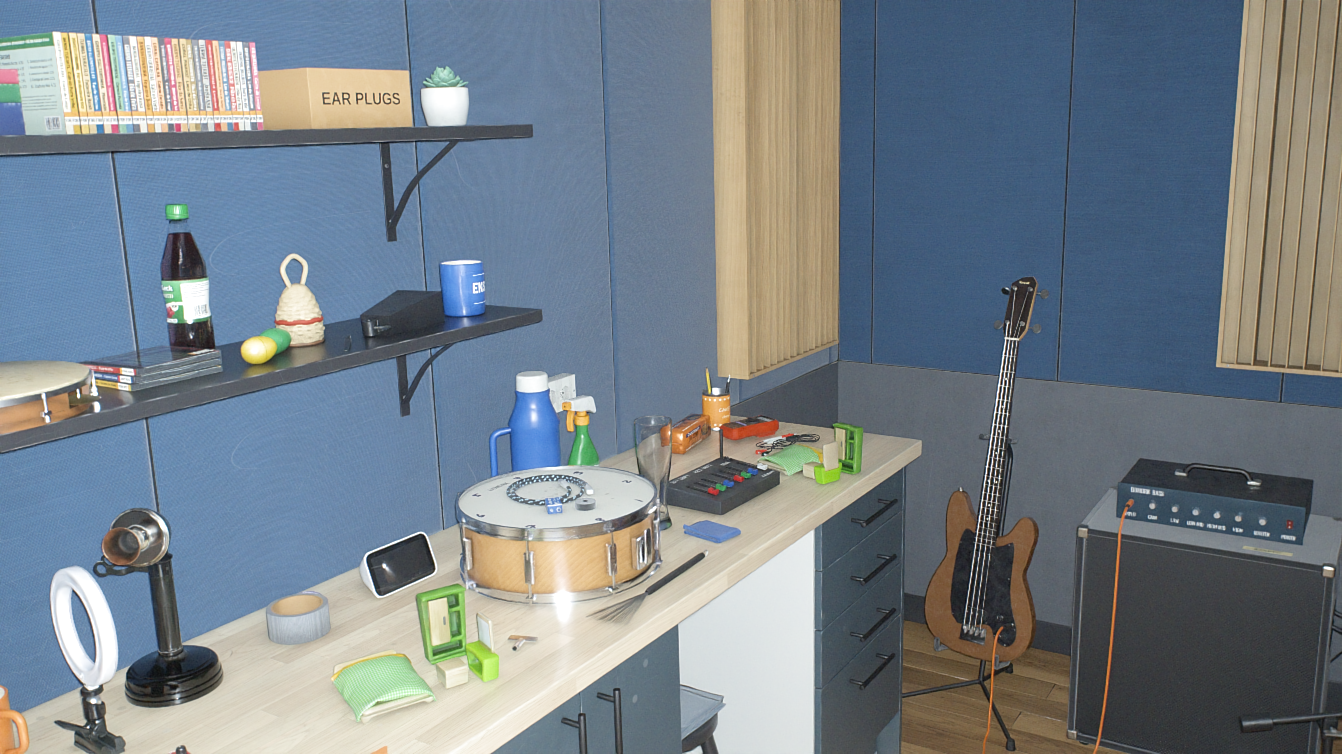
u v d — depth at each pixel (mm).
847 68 3741
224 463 1907
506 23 2387
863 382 3927
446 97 2004
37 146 1343
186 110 1598
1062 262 3500
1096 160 3384
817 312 3575
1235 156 3096
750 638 2715
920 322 3775
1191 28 3184
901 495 2959
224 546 1922
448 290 2082
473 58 2314
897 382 3860
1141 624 3028
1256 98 3043
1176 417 3403
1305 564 2776
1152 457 3462
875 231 3798
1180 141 3254
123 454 1753
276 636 1852
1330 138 3047
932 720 3342
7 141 1314
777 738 2729
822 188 3531
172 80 1576
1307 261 3097
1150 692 3050
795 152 3326
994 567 3347
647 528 2074
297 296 1838
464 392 2383
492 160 2390
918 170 3679
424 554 2110
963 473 3797
